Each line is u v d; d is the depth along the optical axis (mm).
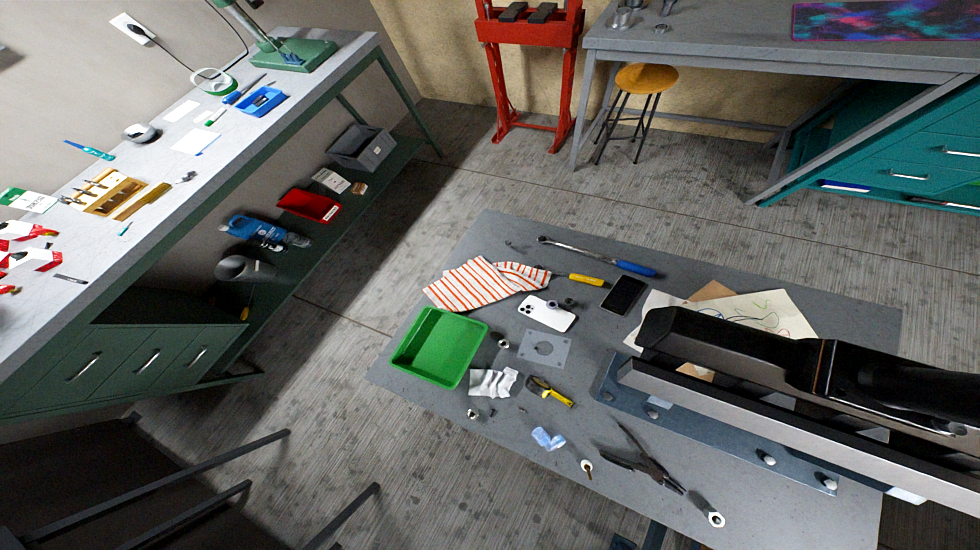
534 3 1370
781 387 348
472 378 594
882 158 1038
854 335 530
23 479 1071
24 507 990
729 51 855
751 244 1450
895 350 511
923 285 1263
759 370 346
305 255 1604
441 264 1663
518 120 2082
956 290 1237
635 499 476
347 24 1609
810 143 1441
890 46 750
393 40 1878
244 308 1482
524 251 703
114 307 1019
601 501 1110
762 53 832
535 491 1152
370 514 1199
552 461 515
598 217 1644
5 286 809
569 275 641
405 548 1135
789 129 1513
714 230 1510
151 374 1064
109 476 1186
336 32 1229
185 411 1508
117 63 1016
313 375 1491
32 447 1196
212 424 1458
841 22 808
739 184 1604
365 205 1699
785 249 1415
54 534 721
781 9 874
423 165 2027
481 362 606
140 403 1565
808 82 1307
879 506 432
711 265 623
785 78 1323
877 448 333
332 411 1400
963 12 758
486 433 549
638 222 1594
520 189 1812
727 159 1684
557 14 1256
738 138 1724
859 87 1224
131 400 1044
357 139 1854
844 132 1219
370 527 1181
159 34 1065
